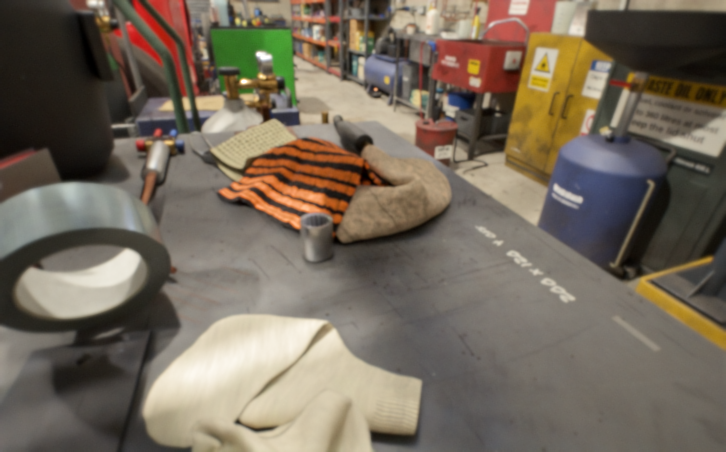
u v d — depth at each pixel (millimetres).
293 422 218
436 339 297
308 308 325
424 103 4125
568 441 228
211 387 250
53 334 293
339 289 348
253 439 199
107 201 261
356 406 216
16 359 271
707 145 1430
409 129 3970
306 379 253
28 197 241
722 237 1506
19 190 389
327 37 6973
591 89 2208
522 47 2805
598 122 1836
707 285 1185
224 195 496
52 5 462
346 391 235
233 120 939
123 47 1777
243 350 276
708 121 1415
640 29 1158
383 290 348
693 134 1467
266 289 346
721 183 1408
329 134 789
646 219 1691
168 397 245
